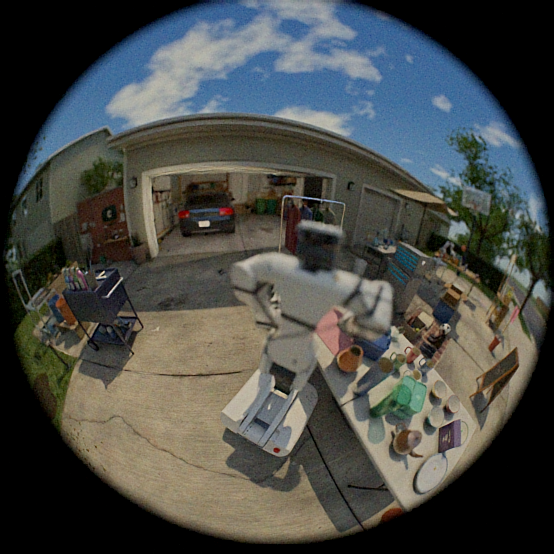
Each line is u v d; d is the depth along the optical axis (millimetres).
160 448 418
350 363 646
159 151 2297
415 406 348
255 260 529
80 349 741
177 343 1477
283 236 5557
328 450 636
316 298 424
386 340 740
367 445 312
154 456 317
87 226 2133
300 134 2836
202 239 4789
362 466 417
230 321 1933
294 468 508
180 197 6648
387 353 782
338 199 4210
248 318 2019
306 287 430
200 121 2015
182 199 6981
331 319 1083
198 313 1975
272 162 3284
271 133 2893
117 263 2899
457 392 629
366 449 300
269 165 3268
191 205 4201
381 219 5339
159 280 2533
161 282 2486
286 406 730
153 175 2632
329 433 783
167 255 3549
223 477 371
